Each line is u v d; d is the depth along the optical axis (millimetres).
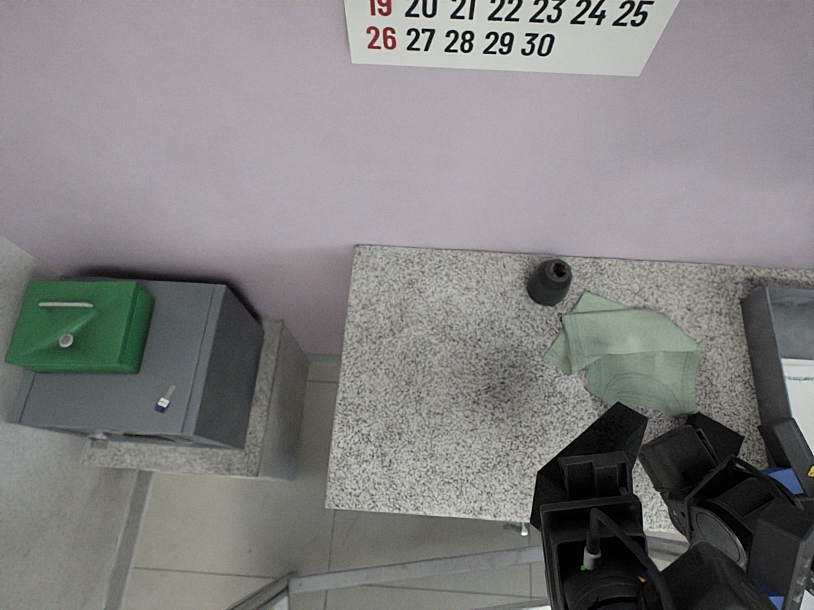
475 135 610
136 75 557
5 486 1003
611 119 570
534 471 745
